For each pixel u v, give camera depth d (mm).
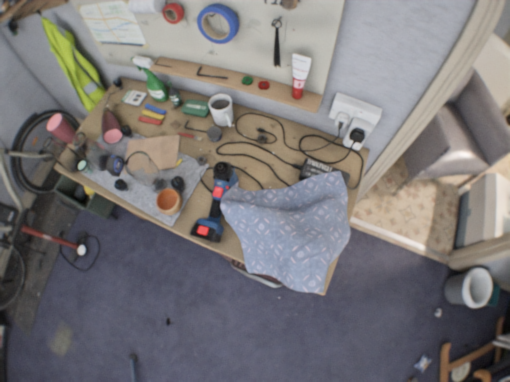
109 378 1372
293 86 673
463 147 1310
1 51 996
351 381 1329
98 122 995
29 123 1316
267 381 1365
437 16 364
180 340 1473
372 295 1513
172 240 1701
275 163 879
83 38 876
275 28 530
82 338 1471
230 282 1592
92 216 1789
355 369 1355
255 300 1547
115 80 997
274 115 950
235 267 849
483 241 1225
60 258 1681
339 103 709
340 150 886
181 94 1013
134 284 1605
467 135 1337
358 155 877
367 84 638
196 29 650
